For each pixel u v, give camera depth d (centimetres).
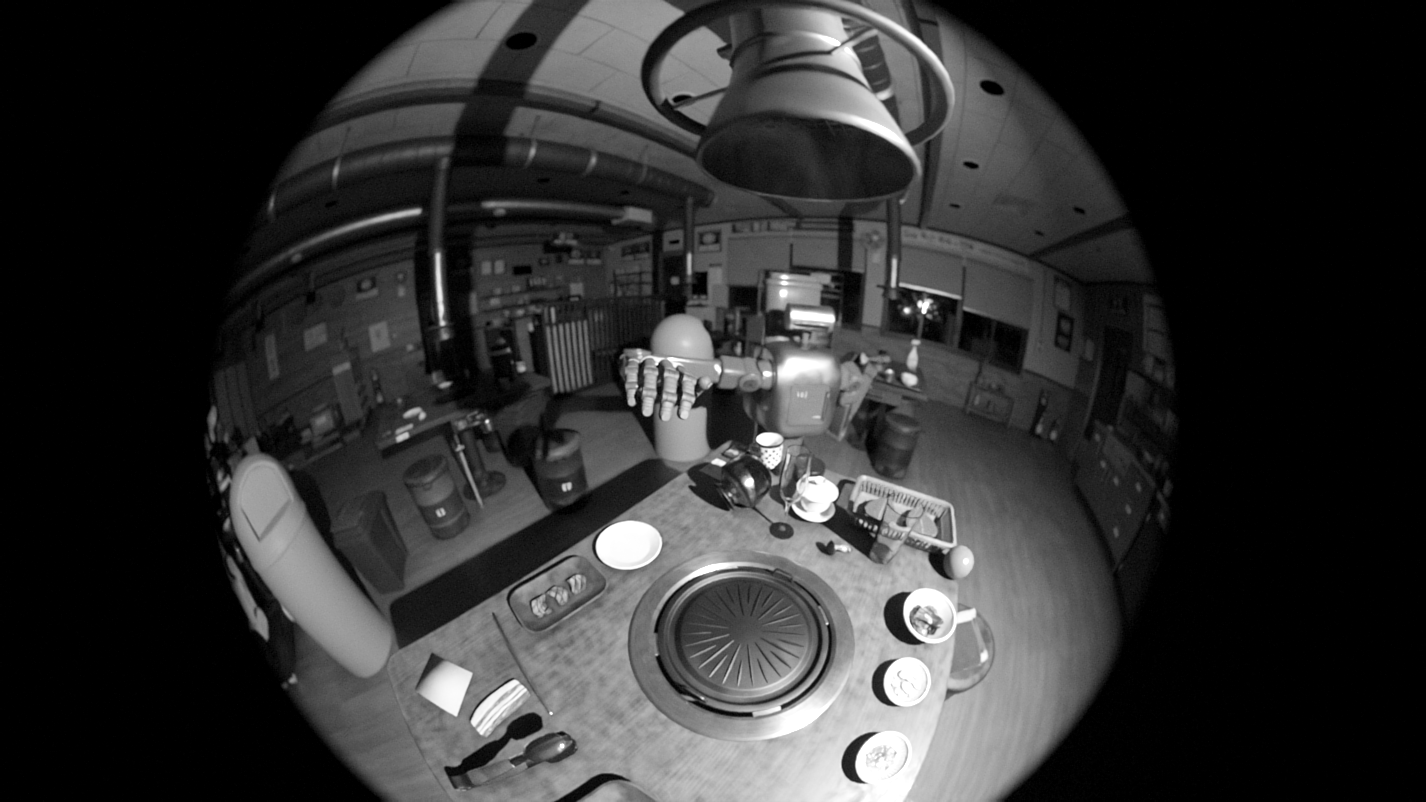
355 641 41.2
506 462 219.6
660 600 48.7
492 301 516.6
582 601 46.2
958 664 39.8
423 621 82.6
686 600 49.6
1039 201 71.1
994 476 184.4
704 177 273.1
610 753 22.3
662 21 40.9
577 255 643.1
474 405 140.5
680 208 406.4
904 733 19.2
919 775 25.9
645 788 17.6
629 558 57.3
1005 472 187.0
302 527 35.5
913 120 83.4
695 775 19.9
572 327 345.5
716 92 15.1
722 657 37.9
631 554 58.4
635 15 34.4
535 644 37.4
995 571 100.5
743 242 482.9
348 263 183.6
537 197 277.3
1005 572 96.6
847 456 231.7
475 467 176.7
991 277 247.9
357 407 264.3
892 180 16.2
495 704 24.6
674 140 172.1
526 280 560.7
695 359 115.7
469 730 18.7
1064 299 161.4
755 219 451.7
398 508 148.8
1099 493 79.9
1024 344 246.1
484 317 514.0
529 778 15.0
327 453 197.5
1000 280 238.8
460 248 391.6
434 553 123.0
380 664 48.7
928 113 68.0
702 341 195.9
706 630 42.7
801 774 18.3
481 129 99.7
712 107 128.0
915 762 13.3
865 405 342.5
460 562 122.6
